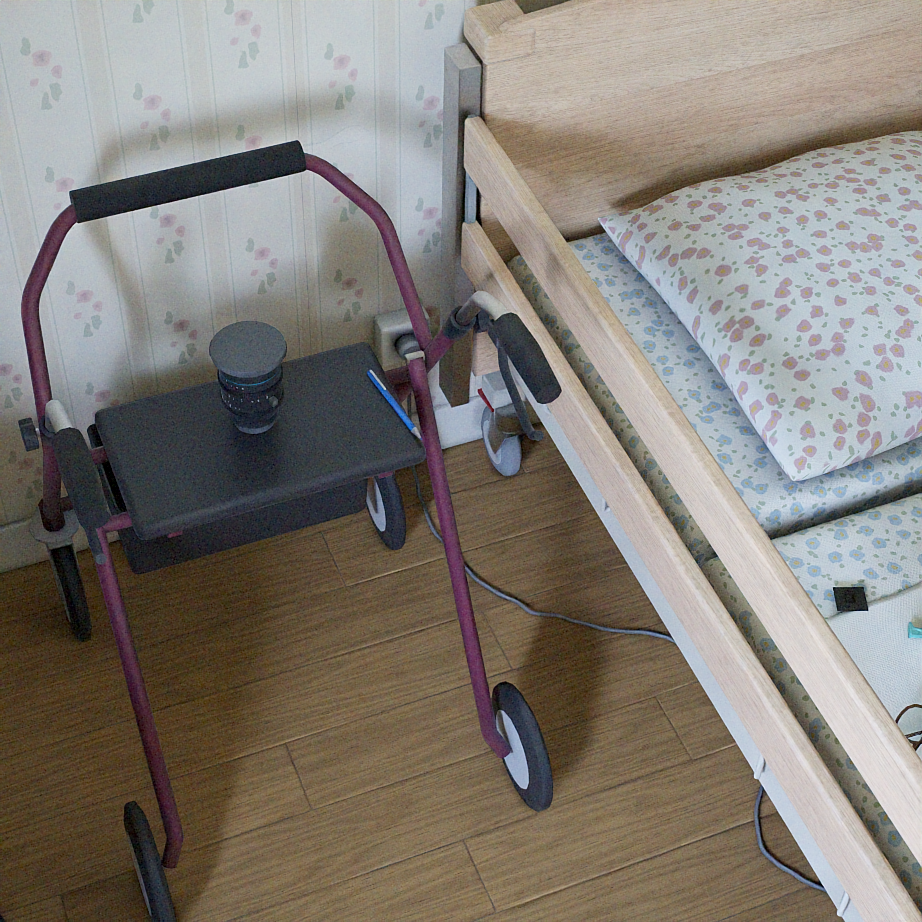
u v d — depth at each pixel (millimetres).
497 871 2474
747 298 2343
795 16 2495
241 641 2740
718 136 2602
